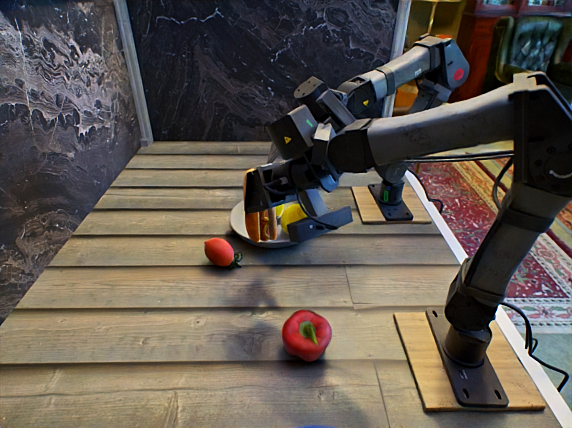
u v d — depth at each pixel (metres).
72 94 0.919
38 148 0.789
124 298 0.743
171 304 0.731
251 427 0.537
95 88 1.035
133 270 0.812
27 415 0.546
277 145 0.570
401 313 0.706
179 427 0.535
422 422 0.546
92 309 0.718
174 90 1.325
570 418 0.558
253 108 1.367
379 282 0.792
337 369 0.617
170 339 0.662
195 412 0.554
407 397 0.578
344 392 0.584
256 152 1.352
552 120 0.378
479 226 2.259
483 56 4.026
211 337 0.667
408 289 0.776
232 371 0.611
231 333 0.675
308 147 0.544
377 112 1.387
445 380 0.591
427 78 0.892
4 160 0.691
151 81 1.306
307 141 0.547
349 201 1.072
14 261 0.718
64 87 0.885
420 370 0.605
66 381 0.592
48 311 0.712
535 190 0.428
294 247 0.889
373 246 0.897
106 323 0.690
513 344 0.668
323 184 0.570
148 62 1.272
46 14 0.817
